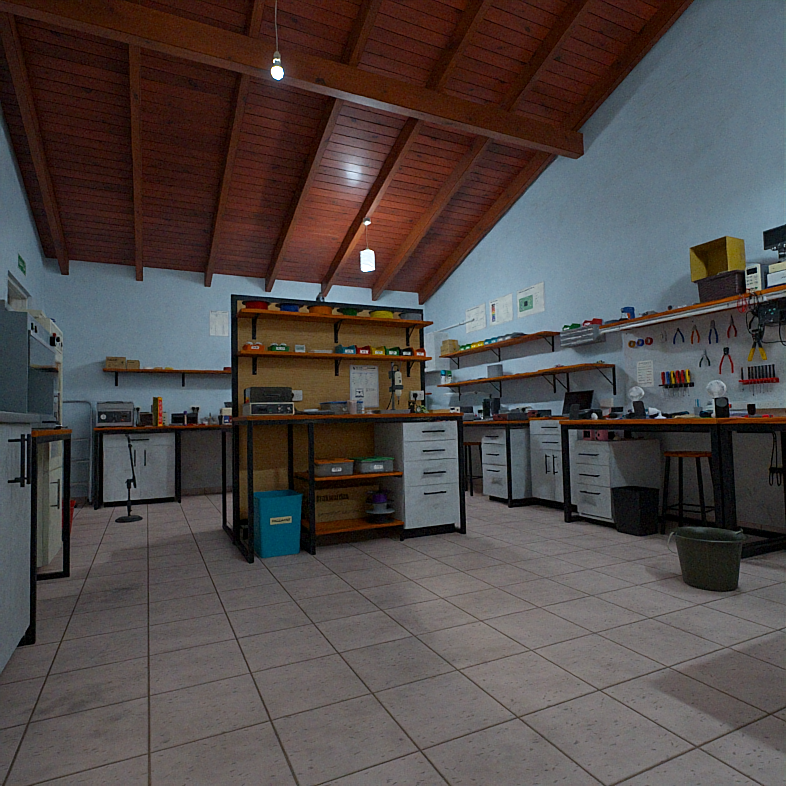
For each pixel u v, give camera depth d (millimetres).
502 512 4400
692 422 2999
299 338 3740
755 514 3408
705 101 3709
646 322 3826
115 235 5340
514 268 5640
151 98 3979
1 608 1547
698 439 3760
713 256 3562
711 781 1133
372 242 6128
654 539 3327
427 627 2008
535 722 1368
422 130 4675
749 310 3421
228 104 4129
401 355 3895
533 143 4522
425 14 3699
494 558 2977
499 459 4839
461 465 3629
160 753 1276
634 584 2457
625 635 1893
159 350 5922
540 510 4451
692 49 3797
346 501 3577
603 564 2798
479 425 5036
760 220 3378
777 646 1775
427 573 2711
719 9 3618
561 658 1725
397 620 2086
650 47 4051
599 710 1416
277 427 3638
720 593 2307
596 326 4480
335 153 4770
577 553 3034
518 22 3861
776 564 2723
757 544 2984
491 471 4952
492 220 5827
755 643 1802
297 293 6655
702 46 3729
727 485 2830
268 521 3107
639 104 4206
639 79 4206
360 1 3547
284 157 4721
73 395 5537
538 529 3704
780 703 1429
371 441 3939
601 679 1582
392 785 1145
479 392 5922
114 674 1688
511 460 4726
